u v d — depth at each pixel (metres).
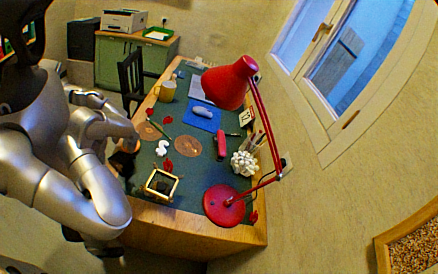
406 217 0.156
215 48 1.789
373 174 0.270
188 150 0.737
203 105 0.963
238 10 1.377
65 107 0.297
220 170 0.728
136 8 1.426
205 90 0.413
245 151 0.798
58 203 0.179
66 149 0.241
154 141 0.710
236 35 1.621
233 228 0.593
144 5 1.400
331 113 0.463
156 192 0.495
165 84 0.862
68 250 0.916
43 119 0.215
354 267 0.242
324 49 0.511
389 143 0.231
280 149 0.712
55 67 0.276
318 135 0.497
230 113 1.008
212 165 0.730
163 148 0.685
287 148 0.663
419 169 0.143
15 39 0.098
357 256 0.247
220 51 1.811
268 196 0.706
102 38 1.367
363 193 0.289
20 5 0.066
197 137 0.799
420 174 0.139
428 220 0.094
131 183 0.575
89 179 0.235
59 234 0.948
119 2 1.342
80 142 0.254
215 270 0.947
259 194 0.719
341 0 0.329
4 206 0.829
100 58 1.561
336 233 0.334
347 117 0.385
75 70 1.688
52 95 0.241
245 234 0.592
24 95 0.177
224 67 0.388
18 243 0.758
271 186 0.707
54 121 0.247
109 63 1.616
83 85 1.871
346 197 0.338
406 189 0.171
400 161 0.197
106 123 0.295
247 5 1.310
